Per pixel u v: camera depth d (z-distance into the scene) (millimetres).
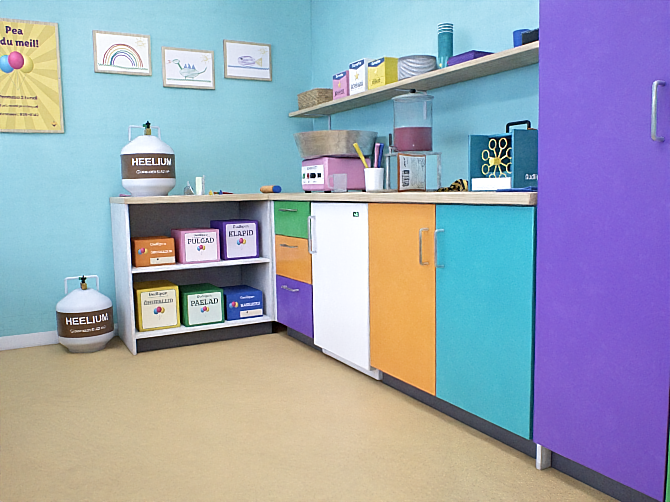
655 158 1401
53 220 3424
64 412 2377
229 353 3211
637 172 1445
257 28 3925
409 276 2324
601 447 1589
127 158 3273
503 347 1895
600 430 1589
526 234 1777
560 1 1607
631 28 1430
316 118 4136
